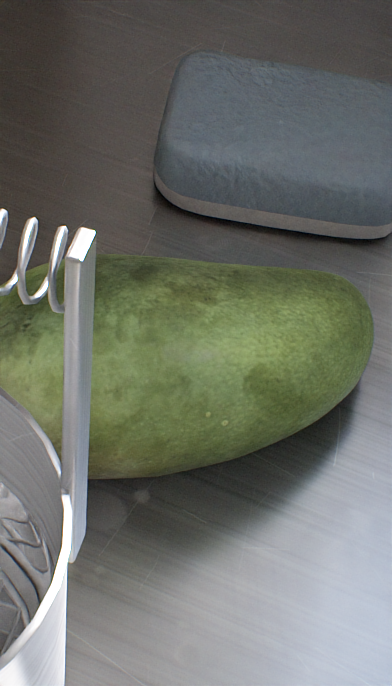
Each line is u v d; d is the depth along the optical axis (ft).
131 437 1.550
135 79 2.095
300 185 1.872
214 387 1.566
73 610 1.568
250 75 1.973
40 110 2.042
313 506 1.670
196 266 1.652
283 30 2.186
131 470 1.587
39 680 1.228
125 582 1.593
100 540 1.623
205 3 2.212
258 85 1.963
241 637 1.562
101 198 1.946
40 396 1.525
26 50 2.117
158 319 1.565
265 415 1.604
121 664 1.533
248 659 1.547
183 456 1.587
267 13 2.207
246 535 1.640
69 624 1.557
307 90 1.964
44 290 1.108
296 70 1.987
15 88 2.066
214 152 1.877
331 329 1.662
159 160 1.918
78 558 1.607
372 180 1.866
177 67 1.982
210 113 1.921
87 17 2.172
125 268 1.616
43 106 2.047
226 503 1.665
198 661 1.541
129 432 1.547
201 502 1.663
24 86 2.070
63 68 2.099
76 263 1.057
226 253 1.901
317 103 1.942
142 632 1.557
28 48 2.120
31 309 1.557
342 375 1.667
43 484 1.304
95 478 1.602
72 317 1.095
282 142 1.883
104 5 2.192
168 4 2.204
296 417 1.635
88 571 1.598
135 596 1.583
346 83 1.977
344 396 1.697
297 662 1.548
